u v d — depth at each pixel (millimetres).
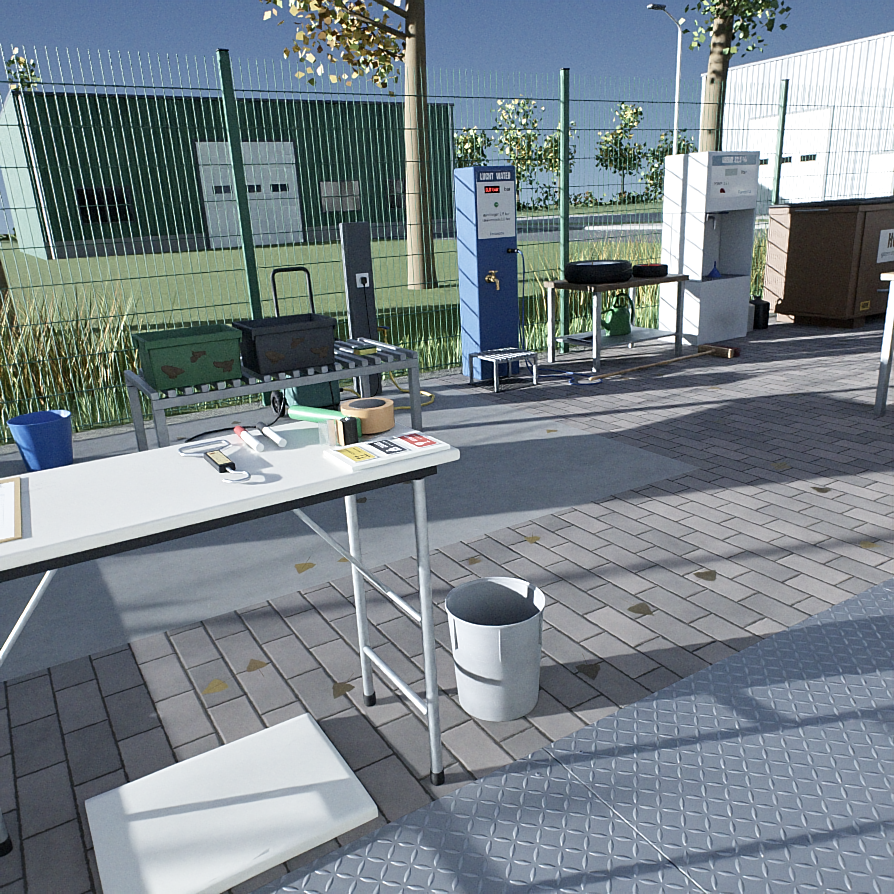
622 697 1878
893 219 6360
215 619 2342
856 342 5938
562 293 6001
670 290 6254
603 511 2995
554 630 2184
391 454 1373
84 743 1817
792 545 2630
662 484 3243
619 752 1693
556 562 2593
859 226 6144
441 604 2359
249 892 1394
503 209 5087
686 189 5917
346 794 1572
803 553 2568
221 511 1200
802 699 1839
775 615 2204
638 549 2658
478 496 3216
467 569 2577
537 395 4842
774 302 6873
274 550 2801
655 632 2149
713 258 6449
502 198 5062
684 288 5651
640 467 3460
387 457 1359
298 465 1367
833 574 2420
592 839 1469
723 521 2848
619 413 4341
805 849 1425
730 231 6333
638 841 1459
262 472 1340
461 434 4101
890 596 2276
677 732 1747
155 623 2338
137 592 2539
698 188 5821
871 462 3373
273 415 4692
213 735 1819
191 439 4258
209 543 2891
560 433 4027
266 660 2112
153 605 2448
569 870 1404
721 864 1401
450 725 1809
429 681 1546
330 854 1466
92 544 1110
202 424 4570
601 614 2255
